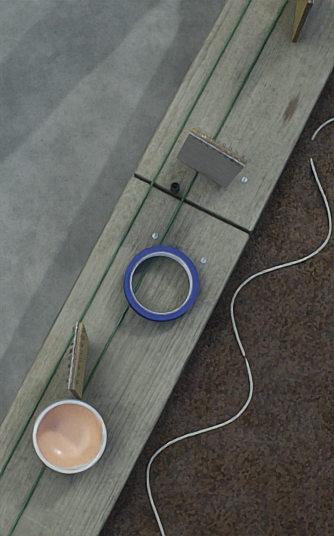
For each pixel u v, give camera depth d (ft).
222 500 3.984
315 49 4.100
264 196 3.985
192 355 4.077
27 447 3.786
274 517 3.981
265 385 4.075
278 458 4.024
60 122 5.457
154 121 5.474
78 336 3.447
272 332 4.112
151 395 3.837
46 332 5.258
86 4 5.582
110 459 3.790
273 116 4.043
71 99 5.482
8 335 5.249
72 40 5.542
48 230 5.351
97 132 5.453
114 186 5.403
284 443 4.031
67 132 5.448
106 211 5.379
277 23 4.115
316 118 4.264
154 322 3.885
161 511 3.970
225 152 3.574
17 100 5.472
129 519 3.961
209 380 4.063
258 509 3.987
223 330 4.103
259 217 3.982
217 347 4.088
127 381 3.843
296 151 4.237
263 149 4.018
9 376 5.212
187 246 3.940
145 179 3.991
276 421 4.051
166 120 4.025
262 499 3.991
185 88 4.051
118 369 3.849
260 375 4.069
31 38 5.537
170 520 3.960
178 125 4.023
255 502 3.995
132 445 3.802
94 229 5.360
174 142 3.999
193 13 5.594
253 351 4.089
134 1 5.593
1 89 5.481
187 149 3.772
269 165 4.007
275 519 3.981
